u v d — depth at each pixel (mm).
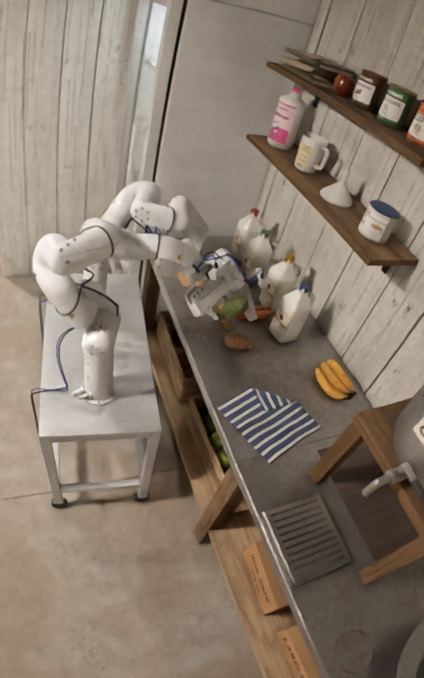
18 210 2299
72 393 1338
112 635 1370
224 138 1764
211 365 1451
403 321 1313
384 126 1069
